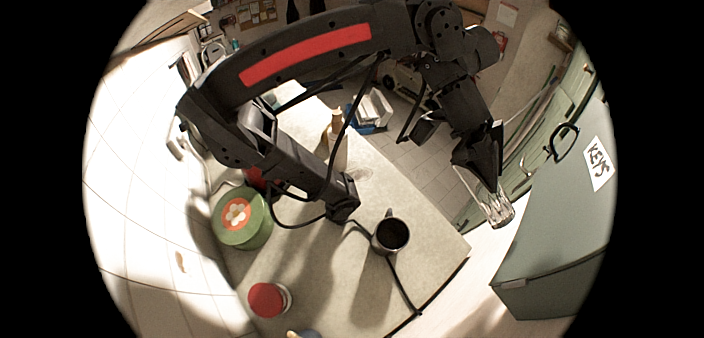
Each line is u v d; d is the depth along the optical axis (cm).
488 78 144.1
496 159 15.1
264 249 41.7
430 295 35.1
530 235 11.9
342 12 10.1
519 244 12.9
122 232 9.5
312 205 49.7
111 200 8.8
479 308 18.0
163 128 32.6
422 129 24.1
